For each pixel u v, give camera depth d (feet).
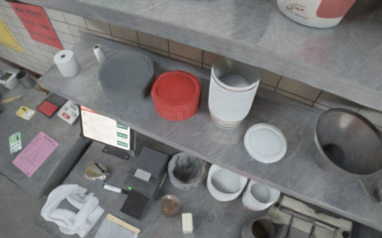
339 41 0.808
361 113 1.613
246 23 0.857
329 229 2.632
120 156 3.418
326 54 0.762
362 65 0.735
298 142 1.736
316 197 1.491
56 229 2.813
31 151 3.173
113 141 3.016
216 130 1.803
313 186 1.536
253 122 1.842
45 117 3.518
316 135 1.374
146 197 3.001
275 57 0.771
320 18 0.807
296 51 0.766
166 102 1.719
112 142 3.029
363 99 0.726
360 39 0.821
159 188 3.015
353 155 1.491
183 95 1.777
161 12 0.897
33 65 3.806
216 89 1.454
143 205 2.940
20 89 3.866
